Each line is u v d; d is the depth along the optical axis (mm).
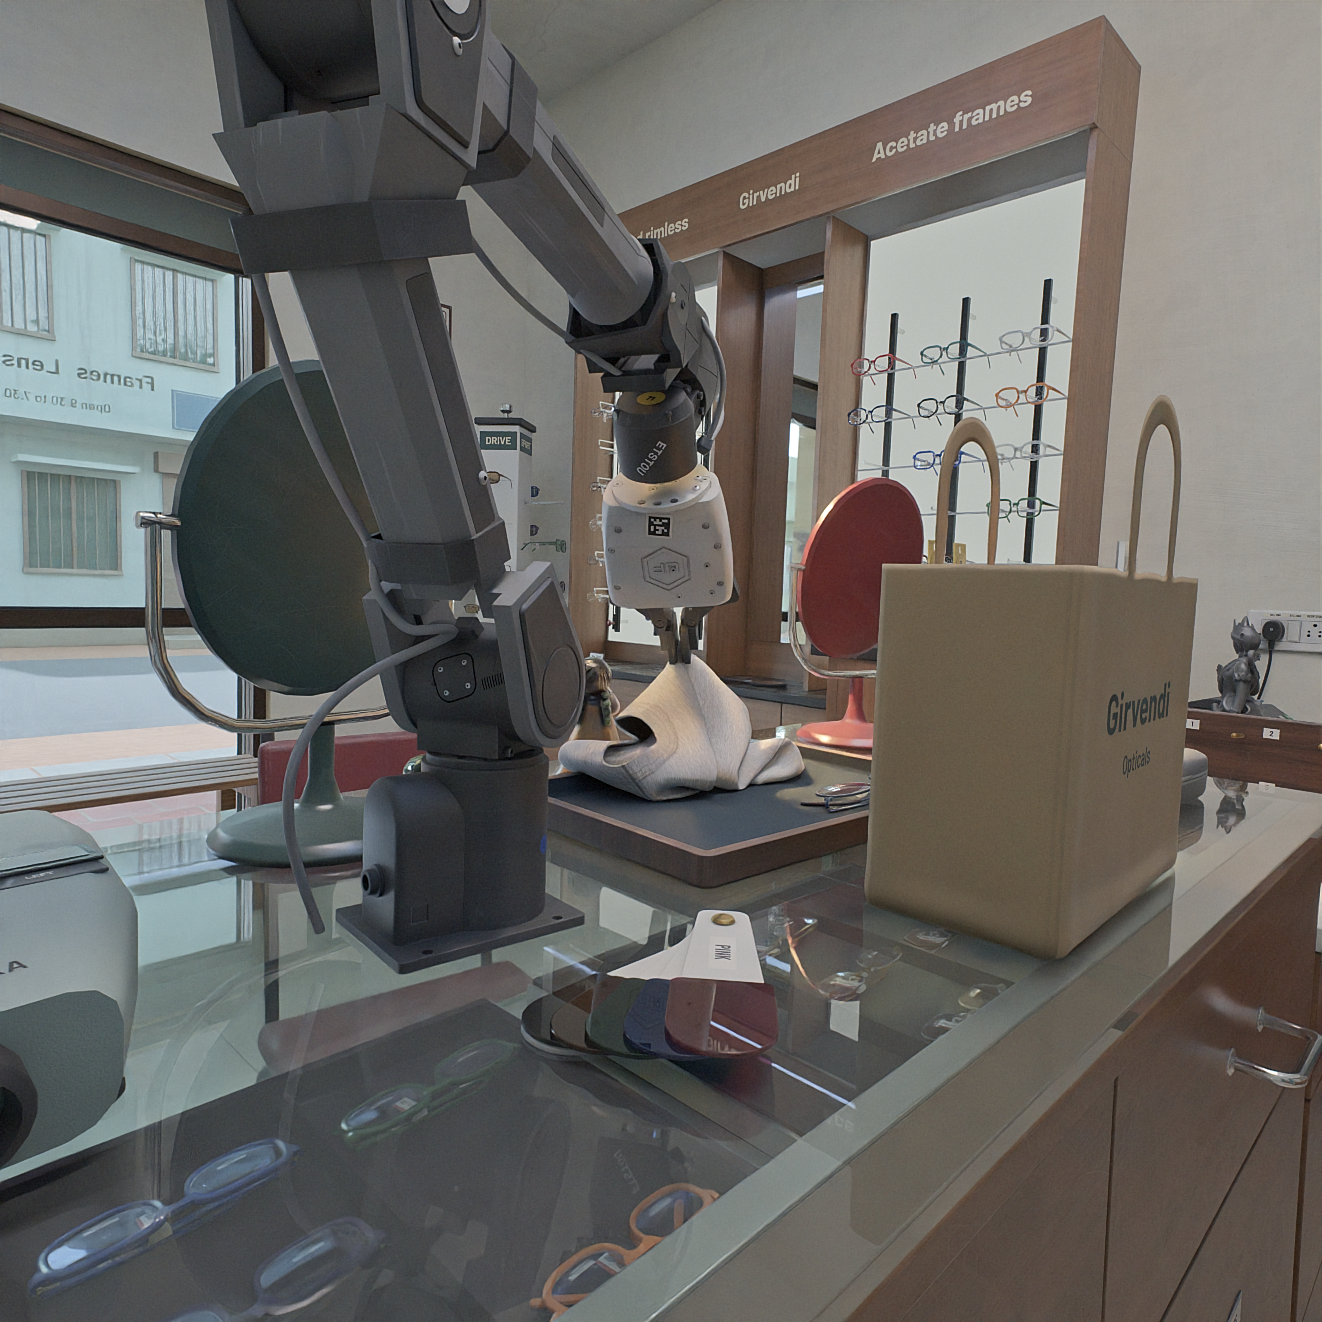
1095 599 425
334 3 310
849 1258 248
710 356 668
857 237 2562
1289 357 1946
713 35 3050
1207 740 1155
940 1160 291
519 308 3805
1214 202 2036
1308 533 1930
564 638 431
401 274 330
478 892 423
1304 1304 948
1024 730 434
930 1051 359
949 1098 327
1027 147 2078
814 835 567
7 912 290
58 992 252
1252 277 1989
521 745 442
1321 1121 961
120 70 2724
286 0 314
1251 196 1988
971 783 453
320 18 315
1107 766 463
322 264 319
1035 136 2054
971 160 2160
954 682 458
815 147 2470
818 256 2741
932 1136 304
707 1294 234
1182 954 469
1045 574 425
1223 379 2030
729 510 2866
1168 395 2107
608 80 3422
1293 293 1939
